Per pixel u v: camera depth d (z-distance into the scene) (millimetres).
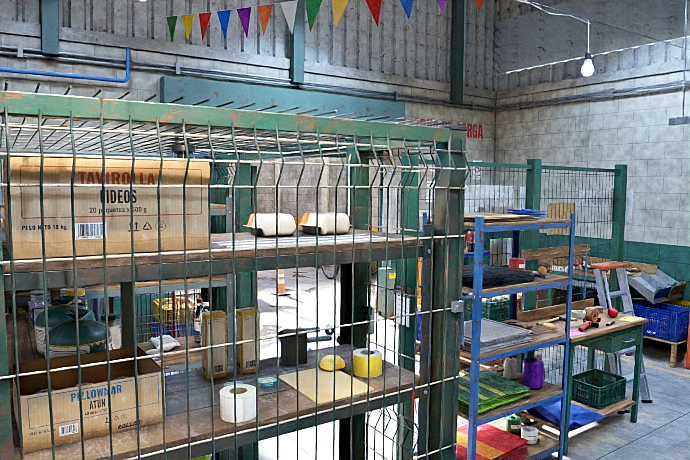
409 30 7396
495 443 3433
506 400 3311
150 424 1204
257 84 6127
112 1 5331
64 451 1073
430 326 1432
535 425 4148
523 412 3964
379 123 1308
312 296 8970
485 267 3510
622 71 6559
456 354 1494
